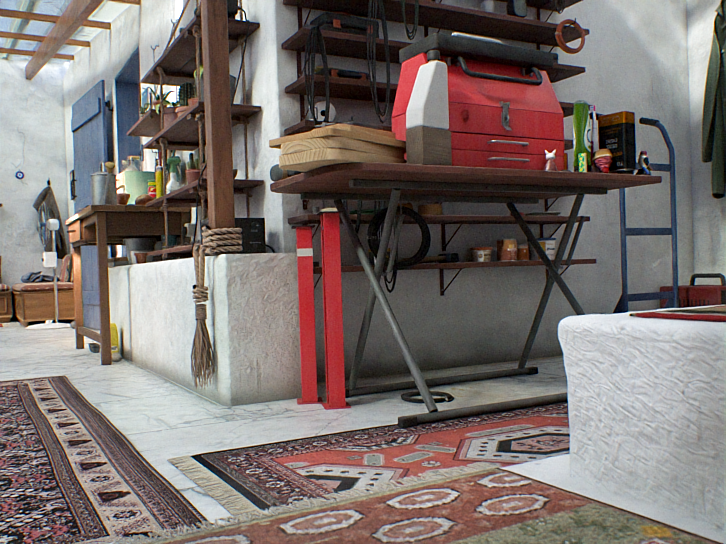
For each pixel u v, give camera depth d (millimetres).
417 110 2017
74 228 4253
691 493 825
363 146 1941
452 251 3123
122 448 1813
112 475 1567
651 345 867
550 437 1780
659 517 829
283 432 1970
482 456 1623
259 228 2693
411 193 2565
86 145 6099
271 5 2743
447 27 3077
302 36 2607
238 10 3067
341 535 783
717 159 3557
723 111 3587
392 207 2195
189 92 3276
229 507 1344
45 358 4038
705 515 809
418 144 2014
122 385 2928
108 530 1226
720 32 3600
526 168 2288
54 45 5652
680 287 3577
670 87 3782
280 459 1655
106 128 5685
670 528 772
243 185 2865
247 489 1435
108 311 3635
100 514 1311
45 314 6782
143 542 787
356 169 1921
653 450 864
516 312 3290
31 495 1441
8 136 8234
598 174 2317
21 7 5310
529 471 1031
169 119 3410
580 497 884
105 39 5918
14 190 8260
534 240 2710
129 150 5758
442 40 2143
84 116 6034
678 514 837
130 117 5763
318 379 2819
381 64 2959
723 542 751
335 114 2690
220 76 2446
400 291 2999
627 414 898
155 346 3240
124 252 5737
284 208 2754
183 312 2795
